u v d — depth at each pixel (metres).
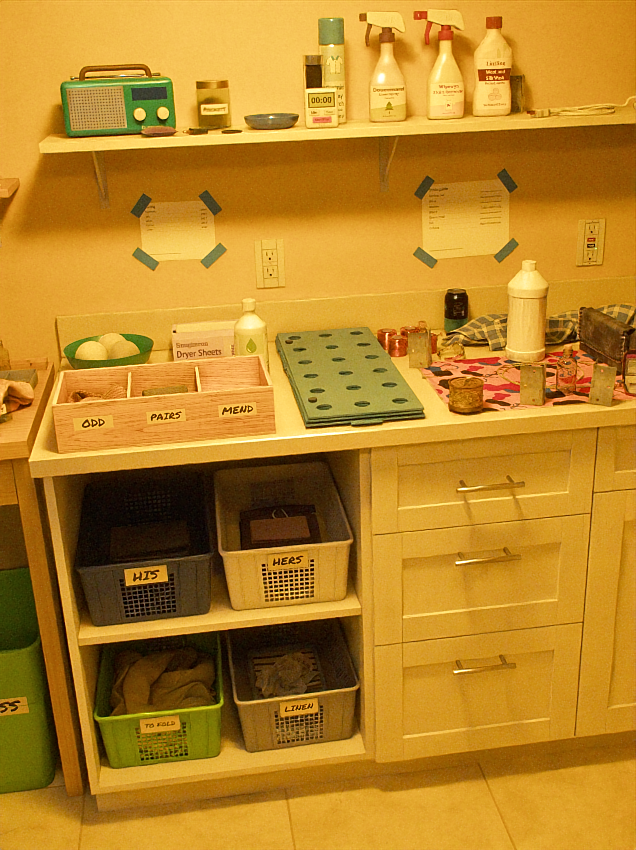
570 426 1.911
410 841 2.096
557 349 2.266
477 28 2.221
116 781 2.128
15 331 2.317
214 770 2.149
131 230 2.272
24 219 2.228
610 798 2.192
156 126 2.067
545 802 2.187
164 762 2.175
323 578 2.055
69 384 1.947
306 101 2.043
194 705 2.286
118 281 2.310
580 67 2.286
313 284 2.381
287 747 2.210
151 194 2.249
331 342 2.294
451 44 2.121
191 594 2.026
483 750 2.302
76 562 1.976
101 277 2.301
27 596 2.457
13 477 1.952
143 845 2.112
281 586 2.085
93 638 1.995
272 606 2.071
